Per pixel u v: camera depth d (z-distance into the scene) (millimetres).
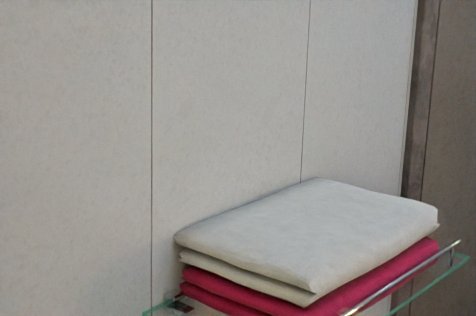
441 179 1566
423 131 1464
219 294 989
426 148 1488
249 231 1018
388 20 1318
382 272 1028
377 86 1334
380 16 1296
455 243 1142
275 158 1155
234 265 967
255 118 1100
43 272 870
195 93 997
